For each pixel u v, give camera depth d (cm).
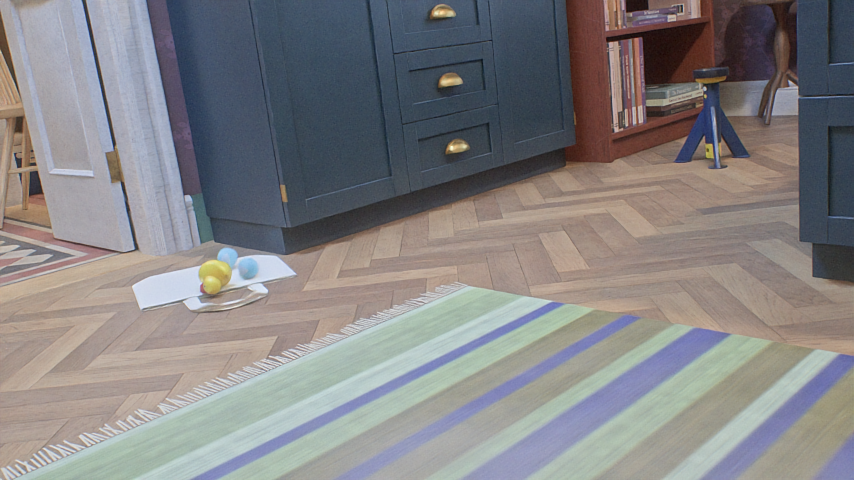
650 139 313.6
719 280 155.5
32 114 261.3
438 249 203.3
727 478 89.9
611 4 288.8
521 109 270.8
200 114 228.6
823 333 125.8
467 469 98.4
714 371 116.3
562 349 130.7
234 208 228.3
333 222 226.2
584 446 100.3
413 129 236.9
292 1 205.3
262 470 104.1
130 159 228.0
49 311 190.8
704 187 235.6
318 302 172.5
